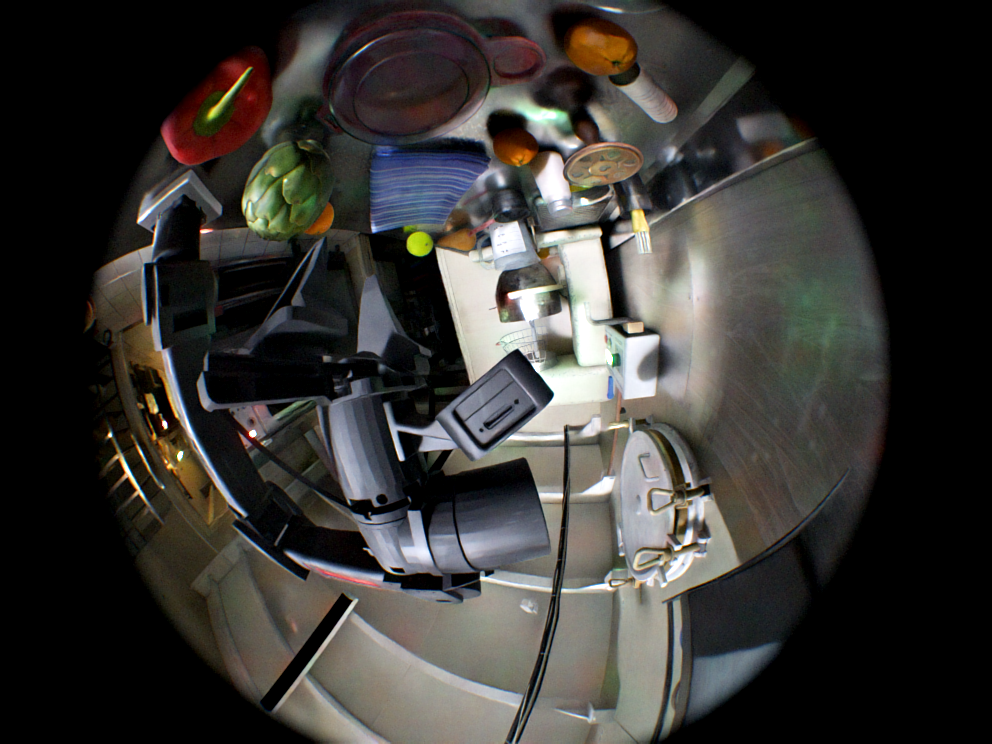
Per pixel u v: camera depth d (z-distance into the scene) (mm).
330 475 1823
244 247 645
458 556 70
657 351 434
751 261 87
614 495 910
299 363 57
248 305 844
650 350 441
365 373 93
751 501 82
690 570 146
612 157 118
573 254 694
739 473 124
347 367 96
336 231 1297
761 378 104
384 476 81
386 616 522
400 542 73
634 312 583
